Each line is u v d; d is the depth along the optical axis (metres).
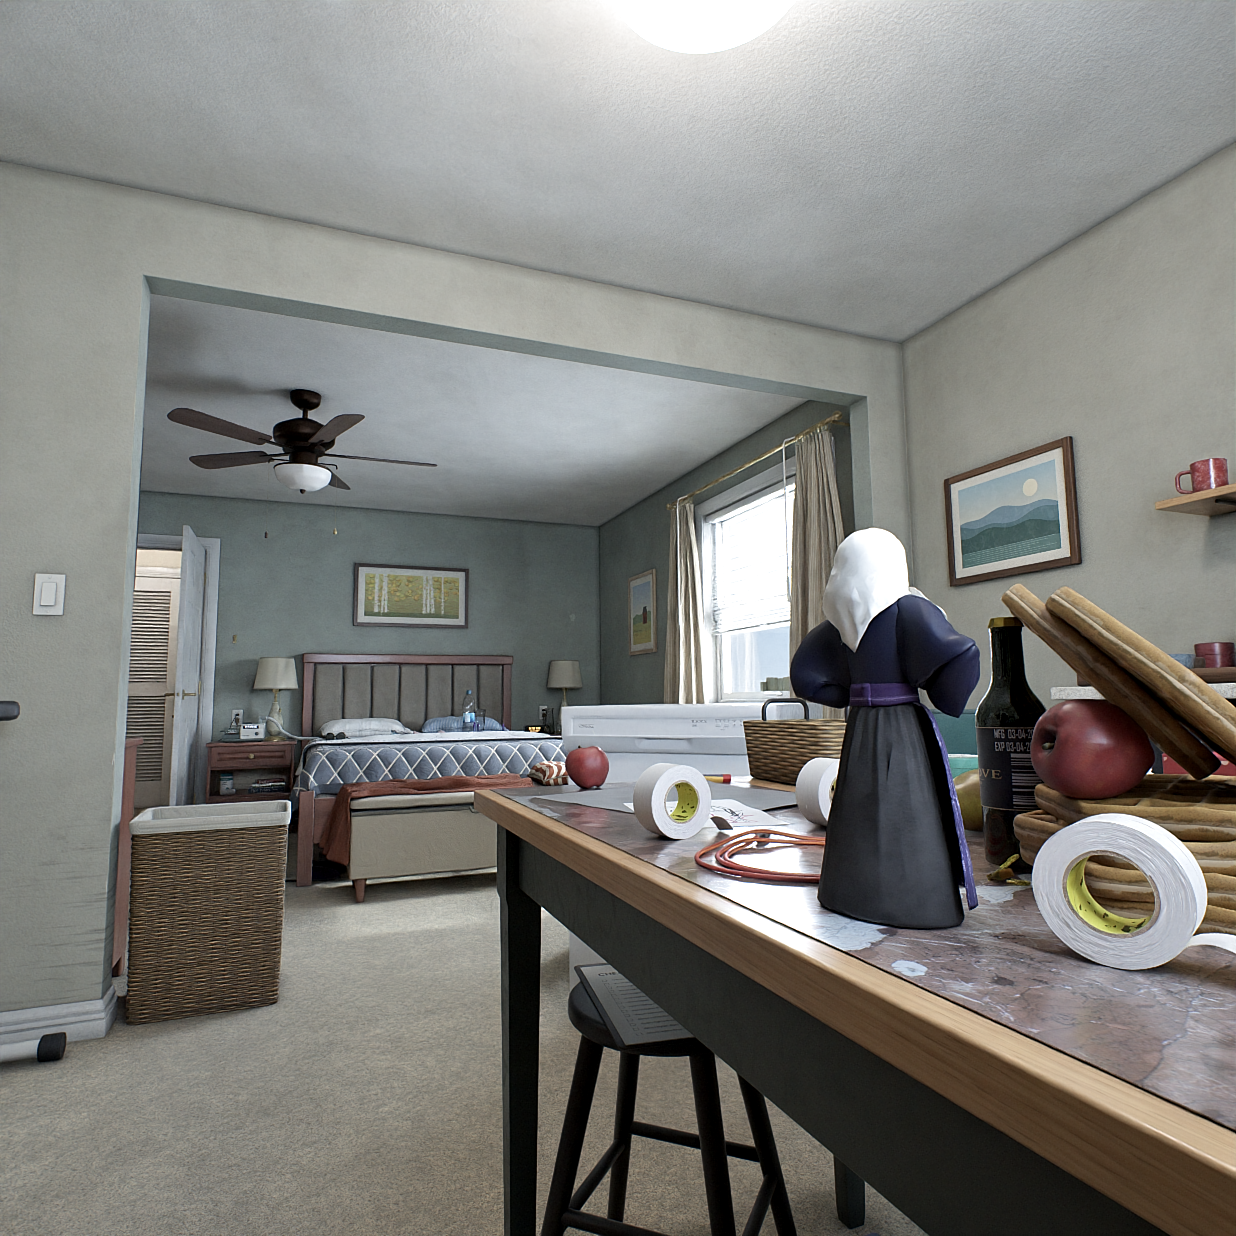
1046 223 2.576
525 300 2.791
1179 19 1.804
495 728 5.817
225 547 5.812
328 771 3.947
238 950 2.283
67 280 2.259
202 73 1.927
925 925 0.451
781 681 15.083
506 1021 1.134
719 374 3.095
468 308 2.708
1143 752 0.493
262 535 5.916
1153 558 2.384
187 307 3.057
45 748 2.123
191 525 5.742
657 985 0.693
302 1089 1.796
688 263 2.788
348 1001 2.325
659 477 5.453
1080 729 0.497
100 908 2.132
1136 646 0.465
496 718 6.311
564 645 6.727
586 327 2.871
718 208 2.478
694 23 1.572
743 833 0.725
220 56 1.877
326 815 3.885
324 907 3.407
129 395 2.288
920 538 3.295
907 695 0.497
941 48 1.877
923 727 0.519
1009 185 2.383
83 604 2.191
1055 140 2.192
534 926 1.148
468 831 3.657
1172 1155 0.238
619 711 2.122
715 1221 0.982
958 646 0.459
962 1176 0.373
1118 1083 0.274
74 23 1.782
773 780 1.287
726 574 4.918
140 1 1.729
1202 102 2.057
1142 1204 0.246
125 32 1.808
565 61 1.903
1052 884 0.407
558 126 2.118
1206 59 1.918
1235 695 1.609
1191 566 2.281
